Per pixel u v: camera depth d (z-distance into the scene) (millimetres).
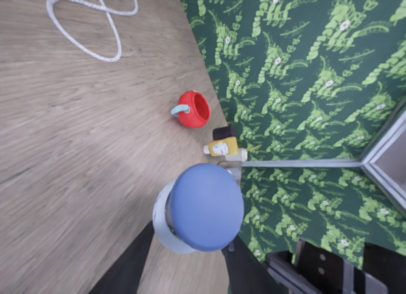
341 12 266
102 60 159
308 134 543
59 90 120
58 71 121
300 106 463
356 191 473
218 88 540
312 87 401
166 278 212
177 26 334
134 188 180
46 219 105
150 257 190
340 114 429
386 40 270
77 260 119
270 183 705
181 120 266
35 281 95
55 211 110
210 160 437
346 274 89
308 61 355
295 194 586
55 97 117
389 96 341
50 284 101
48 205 107
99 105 151
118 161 164
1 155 88
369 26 265
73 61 132
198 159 361
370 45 285
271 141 665
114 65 172
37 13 110
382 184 426
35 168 102
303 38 322
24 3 103
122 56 184
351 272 89
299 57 356
